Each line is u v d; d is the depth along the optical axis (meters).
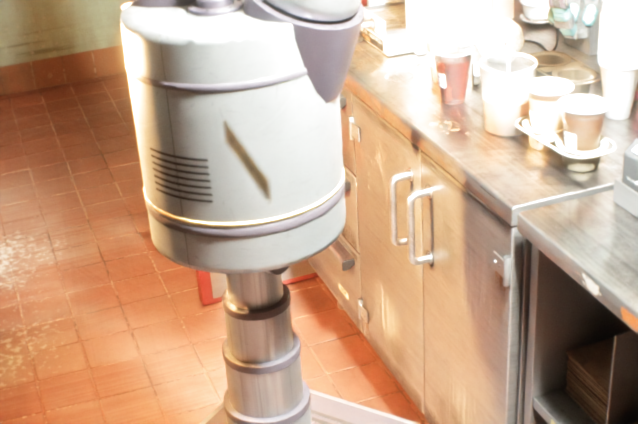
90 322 3.307
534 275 1.913
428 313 2.376
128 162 4.398
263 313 1.910
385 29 2.659
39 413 2.901
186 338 3.195
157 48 1.596
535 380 2.013
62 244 3.784
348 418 2.355
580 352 1.980
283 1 1.586
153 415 2.865
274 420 1.998
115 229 3.863
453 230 2.147
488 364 2.118
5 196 4.179
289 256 1.748
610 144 2.089
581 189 1.922
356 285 2.835
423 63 2.578
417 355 2.500
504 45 2.490
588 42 2.547
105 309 3.374
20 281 3.565
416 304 2.435
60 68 5.293
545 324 1.961
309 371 3.005
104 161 4.424
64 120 4.879
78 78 5.347
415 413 2.803
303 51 1.614
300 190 1.710
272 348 1.951
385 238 2.544
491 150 2.097
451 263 2.192
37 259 3.696
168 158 1.684
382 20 2.628
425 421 2.773
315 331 3.187
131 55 1.659
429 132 2.198
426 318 2.396
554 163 2.026
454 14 2.644
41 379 3.045
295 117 1.653
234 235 1.708
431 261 2.285
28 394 2.980
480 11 2.666
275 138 1.648
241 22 1.609
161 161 1.699
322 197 1.752
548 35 2.719
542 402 2.011
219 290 3.337
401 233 2.431
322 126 1.705
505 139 2.141
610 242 1.740
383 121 2.395
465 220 2.080
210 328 3.236
